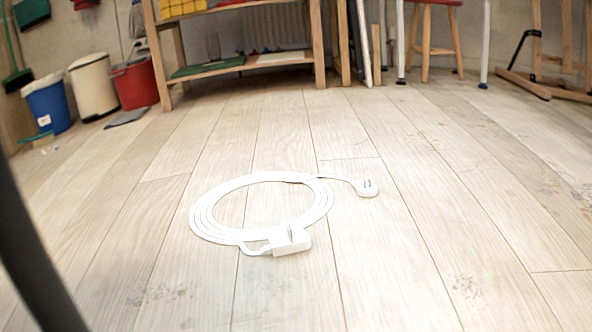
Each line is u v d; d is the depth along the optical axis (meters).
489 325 0.555
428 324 0.565
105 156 1.246
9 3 1.248
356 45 1.431
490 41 1.819
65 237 0.850
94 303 0.659
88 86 1.619
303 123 1.210
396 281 0.633
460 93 1.494
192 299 0.640
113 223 0.858
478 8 1.664
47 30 1.502
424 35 1.463
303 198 0.838
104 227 0.851
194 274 0.685
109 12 1.538
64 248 0.813
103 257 0.760
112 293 0.672
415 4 1.482
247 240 0.737
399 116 1.226
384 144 1.038
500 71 1.831
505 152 1.001
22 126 1.750
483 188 0.842
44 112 1.616
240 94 1.624
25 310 0.669
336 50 1.739
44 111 1.611
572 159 0.995
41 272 0.251
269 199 0.847
